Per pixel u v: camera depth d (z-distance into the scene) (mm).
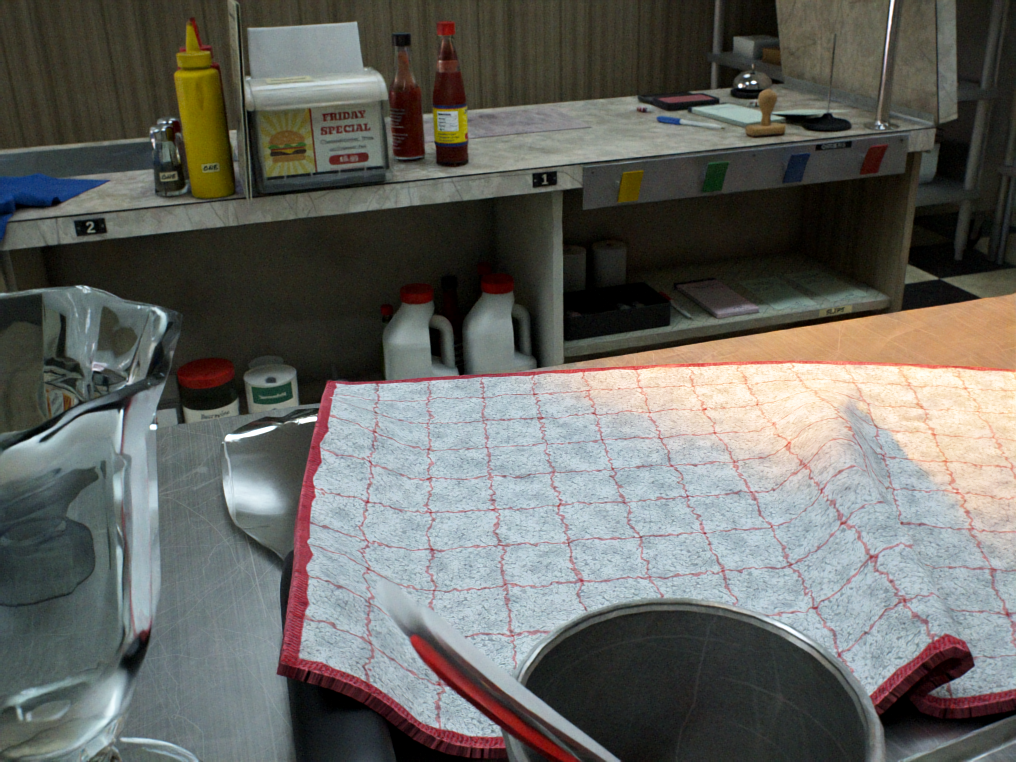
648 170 1690
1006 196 3407
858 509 402
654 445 503
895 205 1936
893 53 1779
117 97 3697
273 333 1976
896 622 347
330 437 477
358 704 320
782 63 2246
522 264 1890
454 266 2037
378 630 356
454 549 427
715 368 582
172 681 365
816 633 371
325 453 466
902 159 1832
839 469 430
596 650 244
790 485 454
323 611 346
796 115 1951
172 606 404
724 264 2187
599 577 407
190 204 1495
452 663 179
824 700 229
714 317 1918
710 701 253
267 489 474
